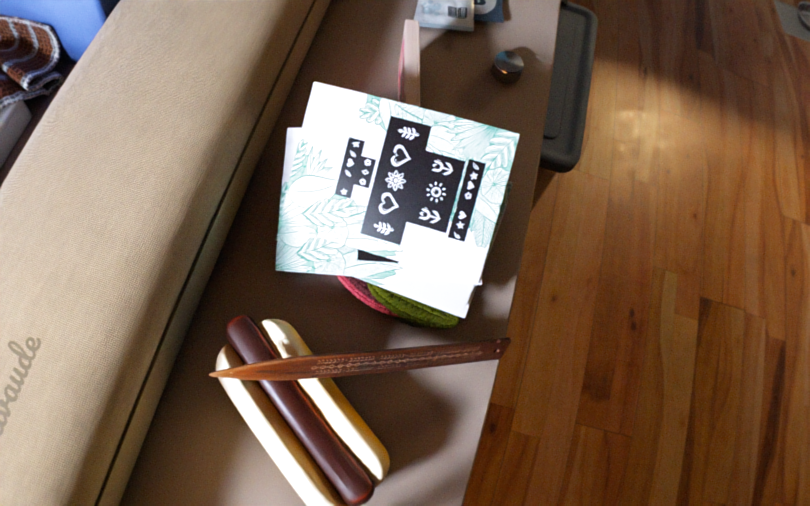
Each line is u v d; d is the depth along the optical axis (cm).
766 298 123.1
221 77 43.5
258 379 38.2
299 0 49.5
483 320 45.9
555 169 89.0
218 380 43.9
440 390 43.5
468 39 59.0
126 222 38.2
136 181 39.6
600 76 152.6
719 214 133.5
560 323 121.9
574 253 129.2
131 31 45.9
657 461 107.7
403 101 48.9
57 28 53.1
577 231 131.6
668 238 130.6
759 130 145.6
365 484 36.0
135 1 47.5
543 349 119.4
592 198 135.5
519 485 107.1
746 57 158.4
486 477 108.0
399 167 42.7
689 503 103.2
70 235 37.8
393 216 43.1
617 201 135.1
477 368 44.2
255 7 46.8
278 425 38.8
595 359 118.1
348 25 59.8
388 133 42.8
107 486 35.0
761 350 117.3
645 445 109.4
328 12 60.6
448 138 41.7
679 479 105.7
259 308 46.5
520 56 58.1
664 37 160.4
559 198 135.5
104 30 46.6
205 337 45.4
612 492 105.4
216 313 46.3
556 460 109.0
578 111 92.4
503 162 40.8
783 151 142.5
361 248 44.1
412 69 48.9
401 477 40.6
